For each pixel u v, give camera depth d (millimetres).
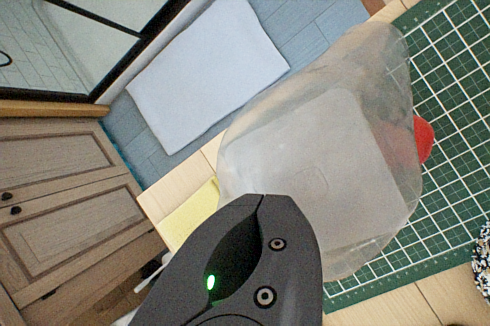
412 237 316
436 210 303
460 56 271
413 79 286
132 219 1332
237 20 1210
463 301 316
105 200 1262
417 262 320
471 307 314
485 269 278
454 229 301
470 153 283
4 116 1076
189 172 395
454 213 299
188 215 395
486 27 260
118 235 1215
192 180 396
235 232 121
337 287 356
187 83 1342
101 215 1200
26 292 843
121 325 1231
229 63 1259
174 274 95
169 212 419
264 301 82
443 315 325
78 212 1121
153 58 1383
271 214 128
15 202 952
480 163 282
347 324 365
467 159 285
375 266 336
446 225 303
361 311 355
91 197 1214
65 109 1270
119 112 1514
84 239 1081
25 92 1096
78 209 1132
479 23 261
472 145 282
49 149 1168
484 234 284
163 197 417
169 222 407
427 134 238
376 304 348
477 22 262
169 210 419
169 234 411
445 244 307
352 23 1088
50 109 1205
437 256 312
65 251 1003
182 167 397
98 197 1247
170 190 411
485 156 280
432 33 274
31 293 852
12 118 1126
